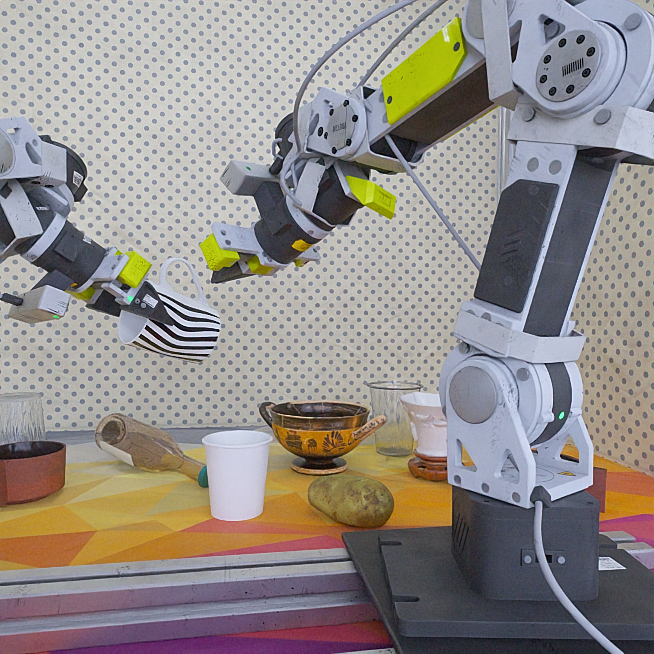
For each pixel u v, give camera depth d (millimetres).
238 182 530
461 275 1181
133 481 737
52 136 1035
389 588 352
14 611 361
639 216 812
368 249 1144
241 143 1095
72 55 1038
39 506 640
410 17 1148
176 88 1071
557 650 296
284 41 1105
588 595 331
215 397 1098
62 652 366
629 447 830
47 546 531
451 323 1179
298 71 1111
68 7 1035
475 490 351
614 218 865
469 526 347
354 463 837
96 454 878
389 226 1151
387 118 427
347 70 1128
